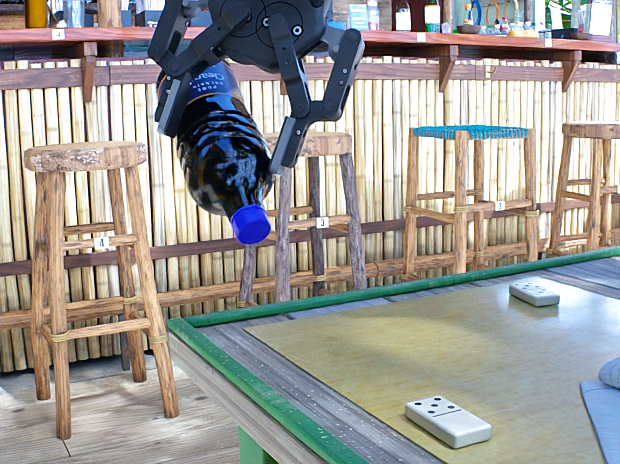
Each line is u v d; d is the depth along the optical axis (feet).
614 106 12.266
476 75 10.764
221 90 1.766
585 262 2.795
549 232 11.952
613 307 2.192
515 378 1.676
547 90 11.485
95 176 8.508
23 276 8.286
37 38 7.612
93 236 8.654
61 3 9.395
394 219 10.532
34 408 7.583
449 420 1.395
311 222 7.746
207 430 7.092
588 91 11.950
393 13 18.497
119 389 8.127
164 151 8.868
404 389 1.636
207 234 9.271
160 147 8.884
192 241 9.192
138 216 7.095
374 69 9.966
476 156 9.737
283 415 1.466
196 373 1.919
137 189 7.072
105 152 6.718
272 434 1.516
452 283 2.510
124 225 7.829
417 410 1.449
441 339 1.961
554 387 1.614
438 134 8.709
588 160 12.150
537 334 1.974
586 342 1.895
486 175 11.154
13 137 8.024
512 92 11.172
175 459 6.528
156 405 7.691
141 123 8.678
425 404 1.472
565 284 2.488
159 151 8.835
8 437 6.895
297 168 9.728
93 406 7.655
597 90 12.020
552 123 11.625
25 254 8.286
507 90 11.165
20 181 8.153
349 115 9.933
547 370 1.715
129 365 8.692
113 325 7.077
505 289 2.433
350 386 1.662
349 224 8.000
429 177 10.697
